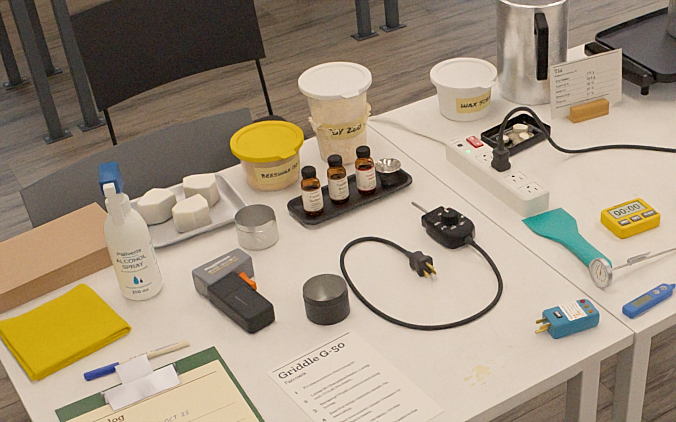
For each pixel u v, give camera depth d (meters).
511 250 1.577
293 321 1.462
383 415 1.321
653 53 1.952
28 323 1.454
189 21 2.306
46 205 1.661
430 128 1.854
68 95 3.551
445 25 3.889
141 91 2.309
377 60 3.680
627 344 1.440
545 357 1.398
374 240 1.598
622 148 1.793
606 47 1.947
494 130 1.819
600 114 1.874
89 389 1.367
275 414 1.327
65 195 1.682
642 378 1.569
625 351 1.532
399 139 1.827
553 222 1.622
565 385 2.426
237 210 1.668
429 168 1.754
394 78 3.574
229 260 1.507
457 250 1.580
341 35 3.842
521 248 1.581
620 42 1.989
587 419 1.546
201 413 1.324
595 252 1.540
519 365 1.387
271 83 3.568
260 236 1.572
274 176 1.684
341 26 3.903
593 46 1.953
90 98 3.309
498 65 1.903
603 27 3.858
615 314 1.462
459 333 1.437
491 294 1.500
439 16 3.951
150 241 1.463
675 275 1.526
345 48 3.759
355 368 1.387
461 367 1.386
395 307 1.481
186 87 3.564
